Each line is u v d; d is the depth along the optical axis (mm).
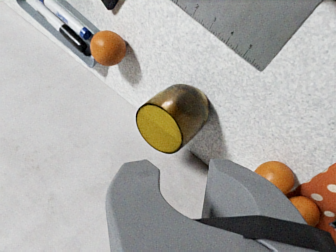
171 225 88
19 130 358
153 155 408
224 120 348
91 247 305
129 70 398
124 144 401
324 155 294
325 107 261
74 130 386
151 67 367
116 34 342
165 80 367
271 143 327
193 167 420
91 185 348
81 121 399
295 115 285
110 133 404
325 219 349
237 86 305
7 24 462
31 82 409
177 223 89
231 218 96
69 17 380
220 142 378
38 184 326
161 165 402
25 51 440
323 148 290
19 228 292
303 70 252
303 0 217
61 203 322
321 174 310
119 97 452
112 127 412
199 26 287
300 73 255
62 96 414
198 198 391
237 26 261
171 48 327
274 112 298
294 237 83
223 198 135
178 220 91
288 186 308
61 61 455
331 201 325
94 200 338
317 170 312
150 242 81
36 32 474
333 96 251
